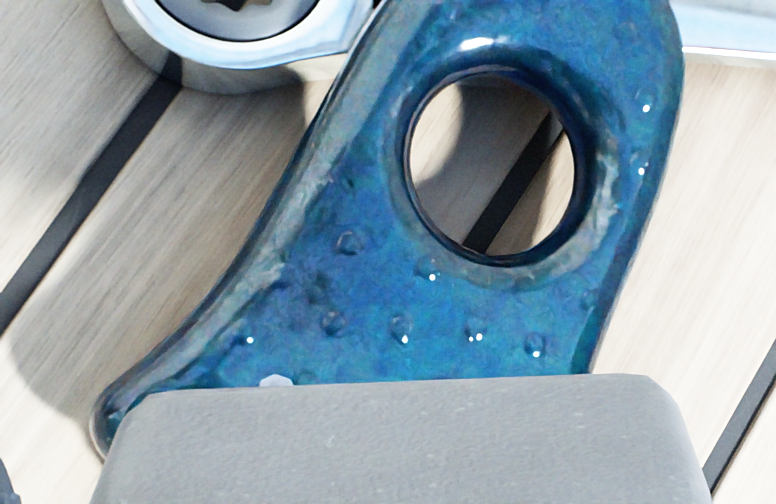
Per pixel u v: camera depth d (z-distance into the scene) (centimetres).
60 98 23.5
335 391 8.9
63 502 22.8
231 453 8.2
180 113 24.0
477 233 25.4
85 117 23.6
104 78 23.7
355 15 23.8
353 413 8.7
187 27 23.1
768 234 27.0
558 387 8.9
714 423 26.2
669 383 26.0
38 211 23.2
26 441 22.7
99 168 23.6
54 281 23.1
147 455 8.2
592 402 8.7
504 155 25.6
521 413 8.6
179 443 8.4
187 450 8.3
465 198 25.3
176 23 22.9
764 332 26.7
